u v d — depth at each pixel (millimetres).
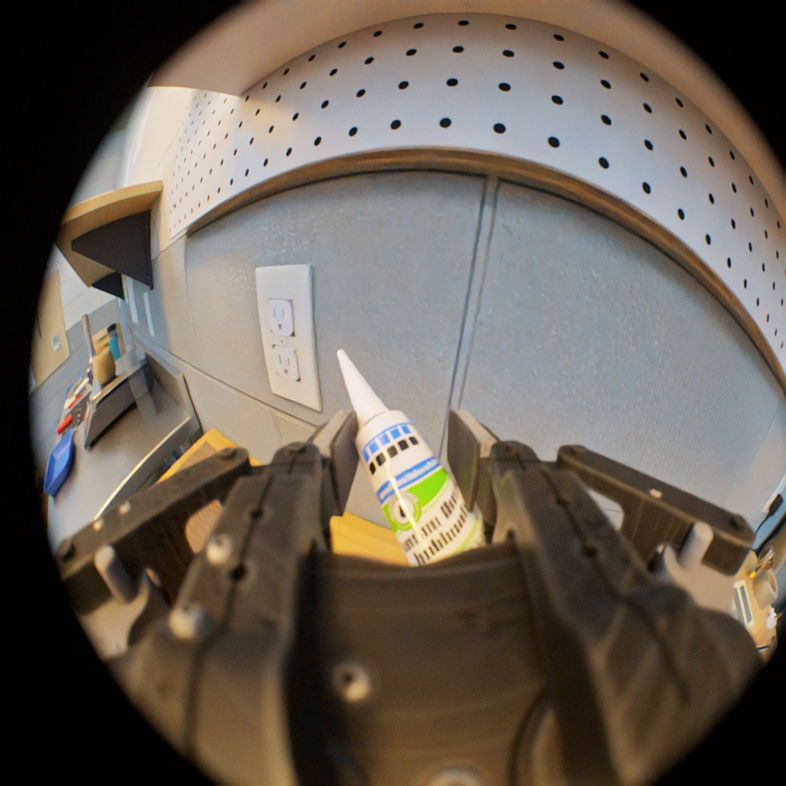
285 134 71
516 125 59
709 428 106
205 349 223
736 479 106
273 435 250
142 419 250
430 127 67
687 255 69
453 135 68
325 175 105
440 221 110
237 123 60
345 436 71
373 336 154
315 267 139
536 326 125
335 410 196
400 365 159
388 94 58
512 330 130
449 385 157
